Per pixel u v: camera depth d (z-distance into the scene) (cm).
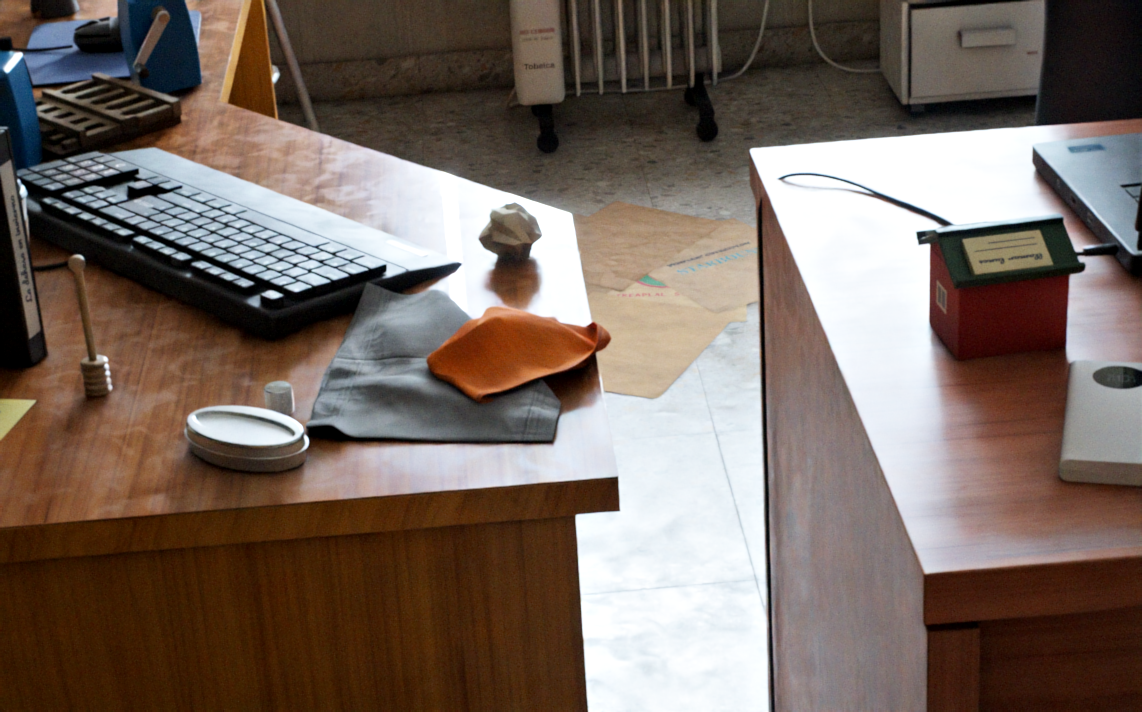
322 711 157.3
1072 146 186.8
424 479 151.0
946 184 186.2
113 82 227.7
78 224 191.9
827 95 437.1
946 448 144.1
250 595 152.9
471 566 153.0
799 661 193.5
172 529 149.4
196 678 155.5
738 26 452.5
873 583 151.0
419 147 424.2
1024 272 152.1
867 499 150.6
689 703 251.1
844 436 158.4
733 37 452.1
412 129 433.8
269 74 312.8
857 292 167.3
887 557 144.6
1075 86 214.3
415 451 154.8
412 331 170.5
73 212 192.3
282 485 151.5
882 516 142.9
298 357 170.0
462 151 420.7
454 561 152.8
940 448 144.2
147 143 217.1
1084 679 142.8
